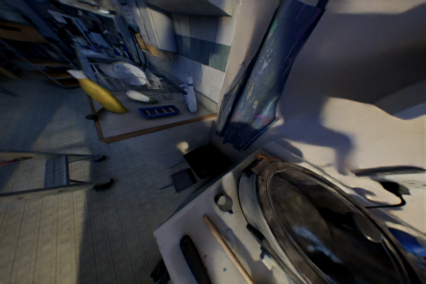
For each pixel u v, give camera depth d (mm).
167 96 721
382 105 163
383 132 222
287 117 356
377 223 190
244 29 302
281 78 269
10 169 792
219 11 288
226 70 433
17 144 936
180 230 229
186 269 192
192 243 213
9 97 1343
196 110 632
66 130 1150
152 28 479
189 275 187
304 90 280
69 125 1208
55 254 560
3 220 608
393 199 273
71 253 573
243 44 327
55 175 639
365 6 164
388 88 189
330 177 346
